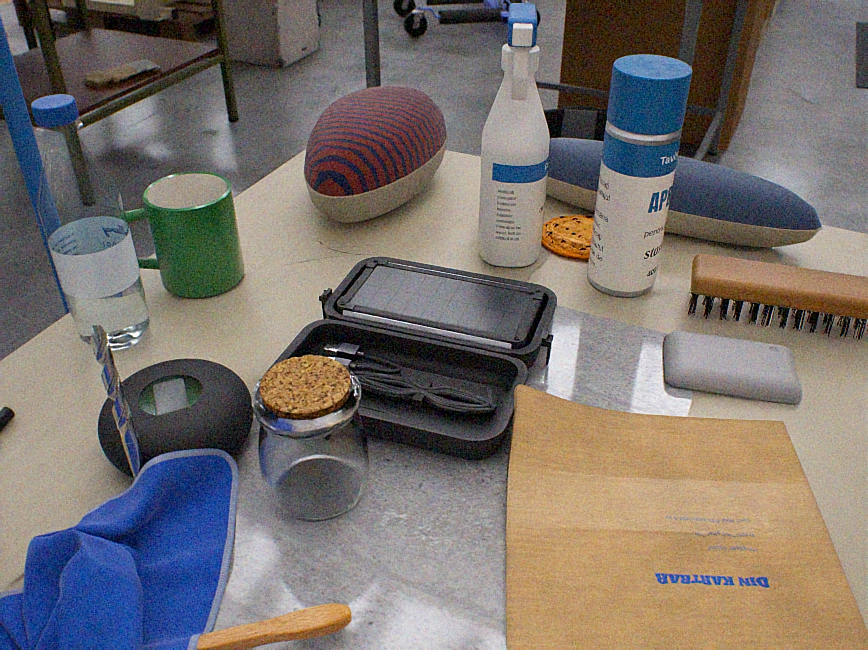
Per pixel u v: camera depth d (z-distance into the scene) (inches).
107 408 22.60
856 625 18.65
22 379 26.22
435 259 32.28
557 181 34.87
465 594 19.55
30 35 149.79
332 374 20.26
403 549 20.65
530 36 25.68
